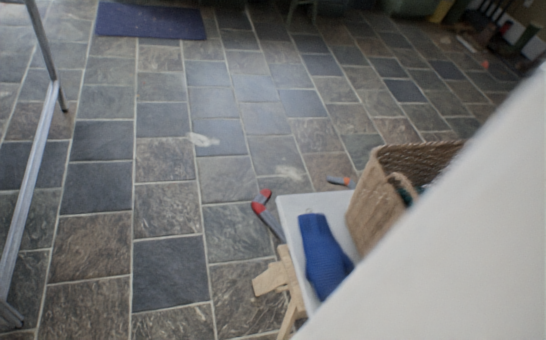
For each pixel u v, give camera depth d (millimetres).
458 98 2752
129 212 1551
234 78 2361
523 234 116
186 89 2191
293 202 777
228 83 2312
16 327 1168
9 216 1433
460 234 140
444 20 3791
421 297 164
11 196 1494
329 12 3262
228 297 1385
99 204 1547
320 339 279
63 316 1232
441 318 152
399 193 686
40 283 1288
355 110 2383
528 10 3529
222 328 1305
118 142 1801
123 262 1398
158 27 2590
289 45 2797
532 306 114
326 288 613
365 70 2762
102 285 1326
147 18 2645
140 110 1986
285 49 2743
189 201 1648
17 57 2087
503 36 3782
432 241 156
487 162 134
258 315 1362
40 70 2051
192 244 1506
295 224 739
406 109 2510
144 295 1329
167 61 2345
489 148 133
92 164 1682
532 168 112
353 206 719
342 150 2087
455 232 143
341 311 244
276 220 1653
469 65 3176
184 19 2740
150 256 1435
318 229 695
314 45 2877
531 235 113
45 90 1949
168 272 1406
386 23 3447
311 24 3120
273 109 2219
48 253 1365
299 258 688
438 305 154
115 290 1323
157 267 1410
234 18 2922
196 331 1282
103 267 1369
